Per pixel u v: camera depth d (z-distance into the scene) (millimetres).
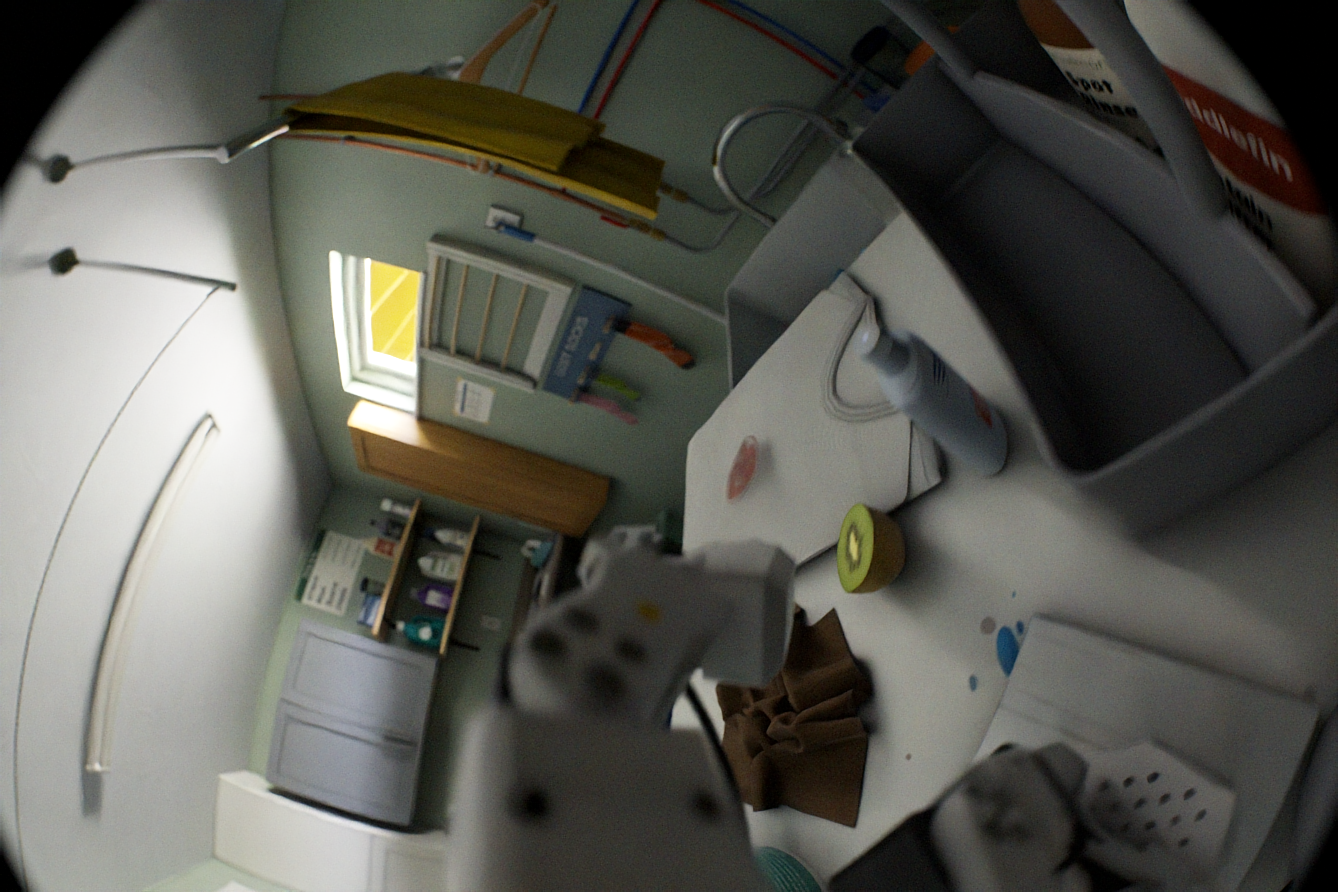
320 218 829
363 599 2037
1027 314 187
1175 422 99
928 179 248
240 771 1233
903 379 172
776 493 393
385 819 1397
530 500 1920
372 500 2279
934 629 217
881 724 227
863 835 203
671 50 552
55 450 257
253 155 533
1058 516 161
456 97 378
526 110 419
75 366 266
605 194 449
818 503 331
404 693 1713
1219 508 77
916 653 223
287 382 1326
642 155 588
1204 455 60
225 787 1017
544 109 468
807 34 478
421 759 1834
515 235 924
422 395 1533
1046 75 117
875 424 297
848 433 324
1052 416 123
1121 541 125
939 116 195
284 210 767
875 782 213
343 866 1157
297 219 809
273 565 1593
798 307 1055
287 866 1010
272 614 1641
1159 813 57
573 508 1954
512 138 377
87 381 319
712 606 94
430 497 2234
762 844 272
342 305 1182
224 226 592
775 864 220
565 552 2184
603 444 1758
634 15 477
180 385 685
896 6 99
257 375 1089
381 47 444
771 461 418
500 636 2336
